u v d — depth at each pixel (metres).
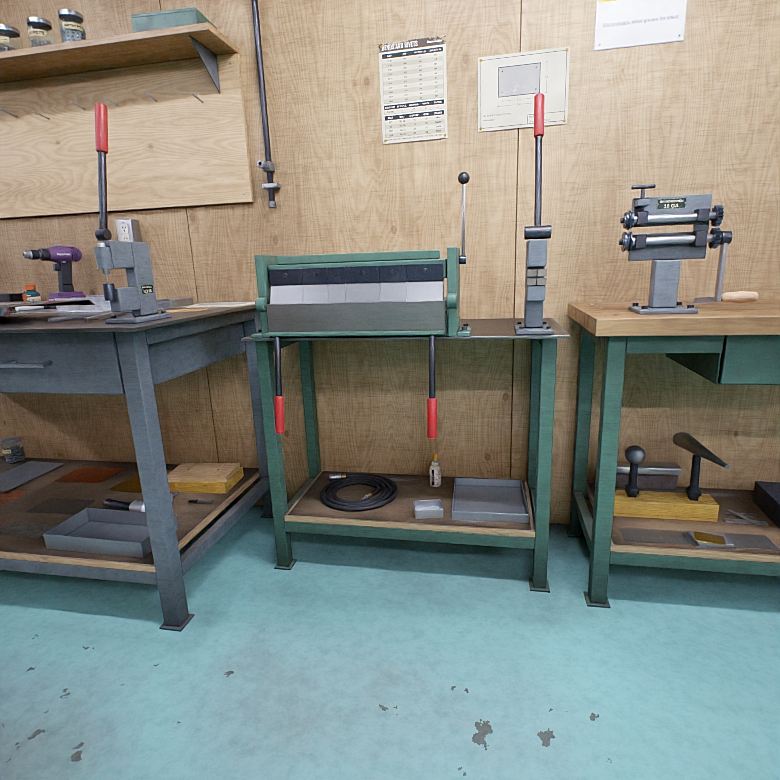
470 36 1.600
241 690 1.241
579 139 1.612
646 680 1.226
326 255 1.455
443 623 1.445
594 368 1.777
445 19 1.601
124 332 1.257
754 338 1.242
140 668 1.322
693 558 1.407
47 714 1.194
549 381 1.412
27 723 1.172
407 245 1.796
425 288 1.391
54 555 1.502
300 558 1.795
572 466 1.878
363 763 1.048
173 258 1.979
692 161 1.568
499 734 1.101
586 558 1.731
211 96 1.779
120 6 1.782
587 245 1.684
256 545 1.890
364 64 1.678
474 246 1.753
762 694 1.176
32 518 1.739
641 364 1.744
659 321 1.238
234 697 1.222
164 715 1.179
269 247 1.894
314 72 1.714
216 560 1.802
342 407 1.997
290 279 1.461
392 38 1.643
